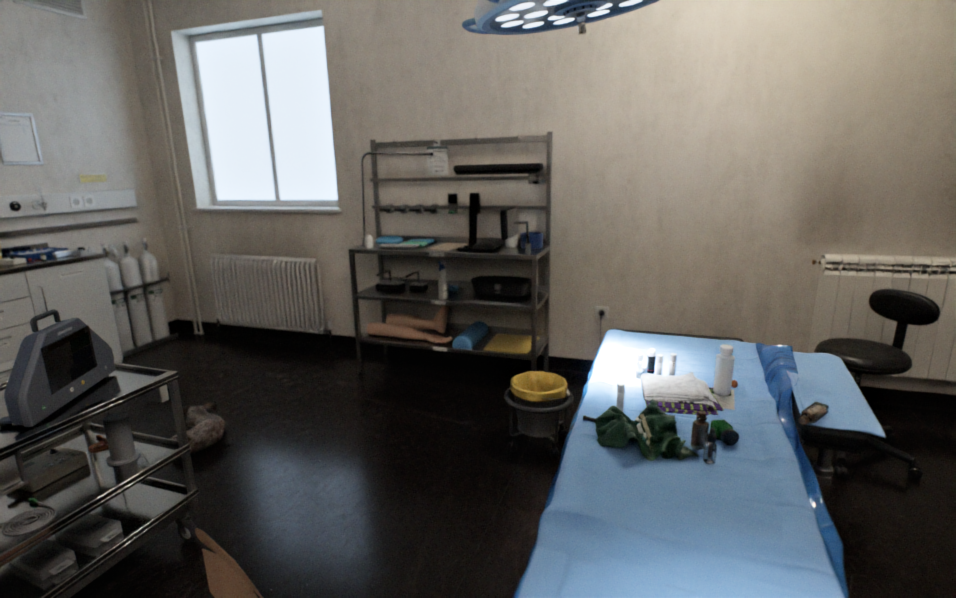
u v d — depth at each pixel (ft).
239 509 7.652
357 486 8.135
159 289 15.060
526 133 11.386
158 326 15.174
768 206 10.172
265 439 9.620
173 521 6.766
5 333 10.424
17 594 5.330
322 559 6.633
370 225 13.227
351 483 8.216
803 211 9.995
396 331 12.250
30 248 12.347
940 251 9.431
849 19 9.086
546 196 11.371
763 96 9.772
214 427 9.389
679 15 9.914
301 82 13.620
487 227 12.197
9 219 11.972
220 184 15.296
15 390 5.167
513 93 11.277
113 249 13.623
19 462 5.029
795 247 10.184
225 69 14.302
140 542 6.337
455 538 6.947
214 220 14.886
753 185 10.172
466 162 11.994
